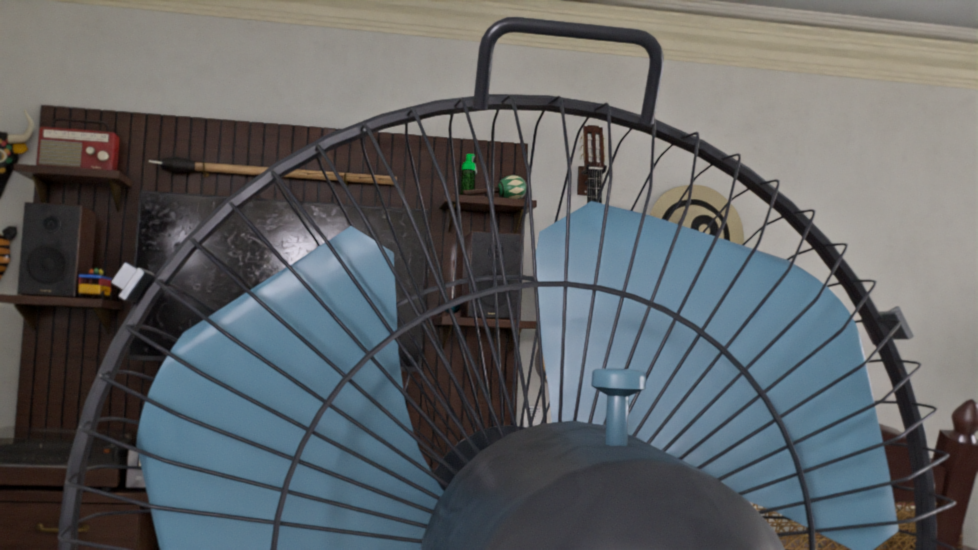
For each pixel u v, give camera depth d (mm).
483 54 421
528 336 3442
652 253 474
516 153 3449
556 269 479
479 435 520
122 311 3198
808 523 427
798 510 442
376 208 3250
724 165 491
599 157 3401
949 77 3745
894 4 3520
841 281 503
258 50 3356
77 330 3171
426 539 367
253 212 3184
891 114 3729
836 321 463
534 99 473
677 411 452
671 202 3548
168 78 3301
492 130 502
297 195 3315
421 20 3413
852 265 3661
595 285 417
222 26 3341
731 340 427
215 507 422
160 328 3112
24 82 3224
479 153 422
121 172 3226
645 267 472
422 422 3332
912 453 503
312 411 418
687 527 274
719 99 3619
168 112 3293
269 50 3362
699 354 458
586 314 470
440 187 3396
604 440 336
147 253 3121
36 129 3221
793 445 427
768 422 428
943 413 3681
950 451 1101
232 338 393
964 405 1094
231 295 3155
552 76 3520
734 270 469
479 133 3463
